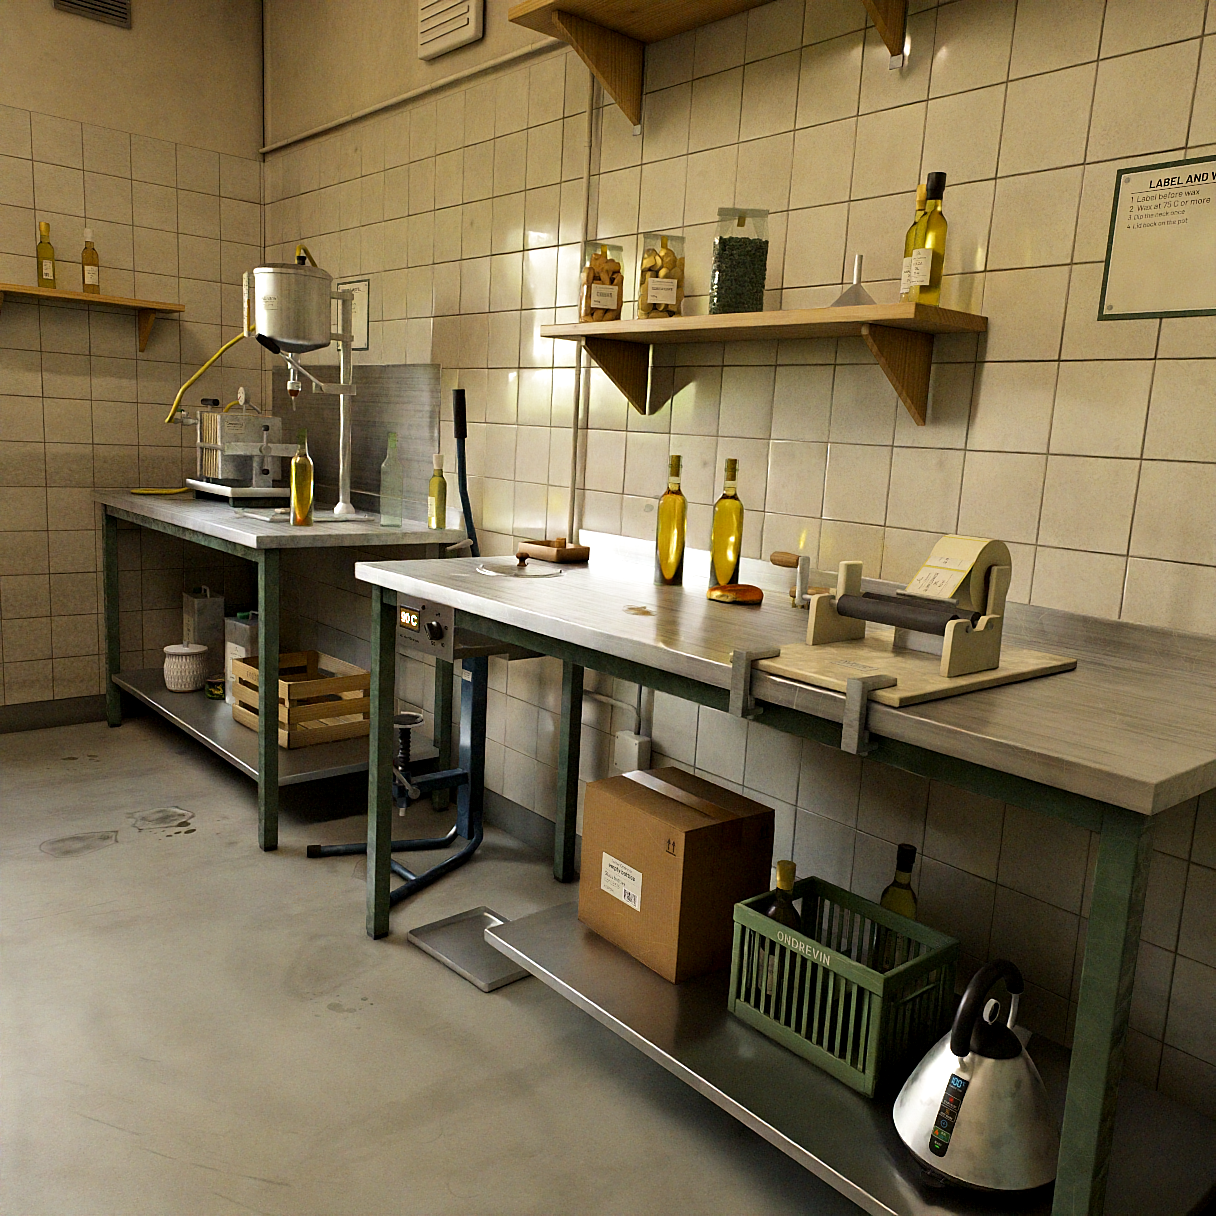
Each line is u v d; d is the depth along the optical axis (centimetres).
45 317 362.8
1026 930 187.3
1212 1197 146.9
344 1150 172.6
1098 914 113.1
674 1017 179.5
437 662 315.5
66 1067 190.4
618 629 169.0
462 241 305.4
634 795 202.1
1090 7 168.7
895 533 201.9
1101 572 173.0
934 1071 146.8
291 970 226.6
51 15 350.9
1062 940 182.4
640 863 195.5
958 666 140.9
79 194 363.6
